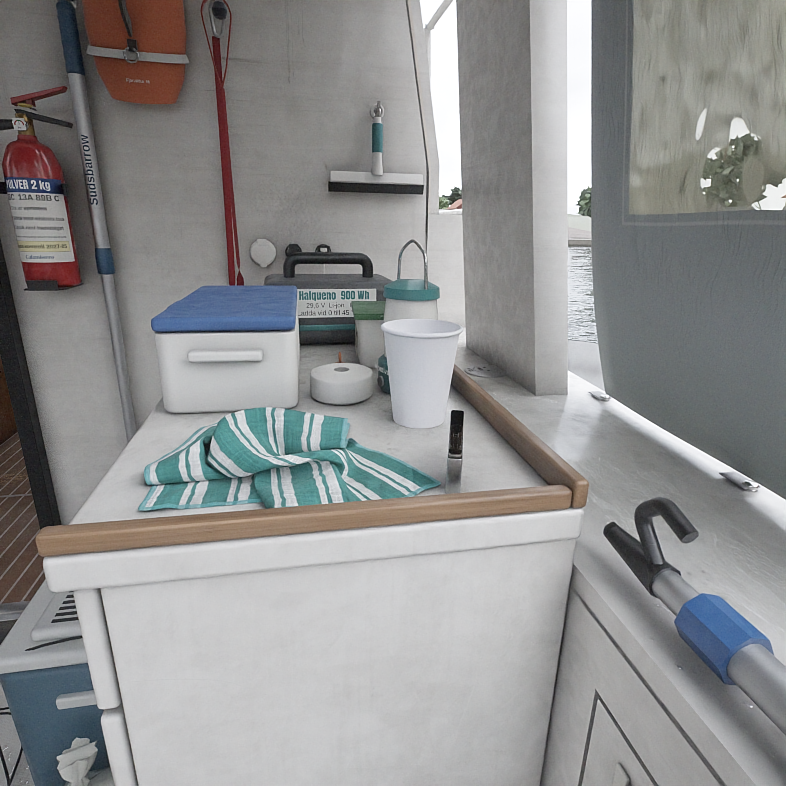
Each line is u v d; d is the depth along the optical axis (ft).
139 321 4.269
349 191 4.198
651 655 1.153
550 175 2.672
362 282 3.068
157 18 3.458
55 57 3.622
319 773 1.503
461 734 1.567
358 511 1.235
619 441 2.307
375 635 1.385
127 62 3.533
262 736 1.418
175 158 3.955
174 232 4.113
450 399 2.199
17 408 4.173
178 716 1.343
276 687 1.375
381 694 1.454
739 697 1.054
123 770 1.379
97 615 1.223
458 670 1.483
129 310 4.228
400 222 4.426
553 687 1.583
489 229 3.312
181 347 1.878
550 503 1.336
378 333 2.564
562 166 2.676
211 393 1.950
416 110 4.176
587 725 1.425
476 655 1.478
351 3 3.862
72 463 4.526
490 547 1.349
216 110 3.908
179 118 3.878
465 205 3.716
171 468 1.413
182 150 3.947
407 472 1.531
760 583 1.396
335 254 3.197
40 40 3.577
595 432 2.402
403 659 1.430
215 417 1.943
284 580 1.276
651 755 1.160
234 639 1.302
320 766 1.495
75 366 4.282
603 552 1.515
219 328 1.883
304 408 2.056
